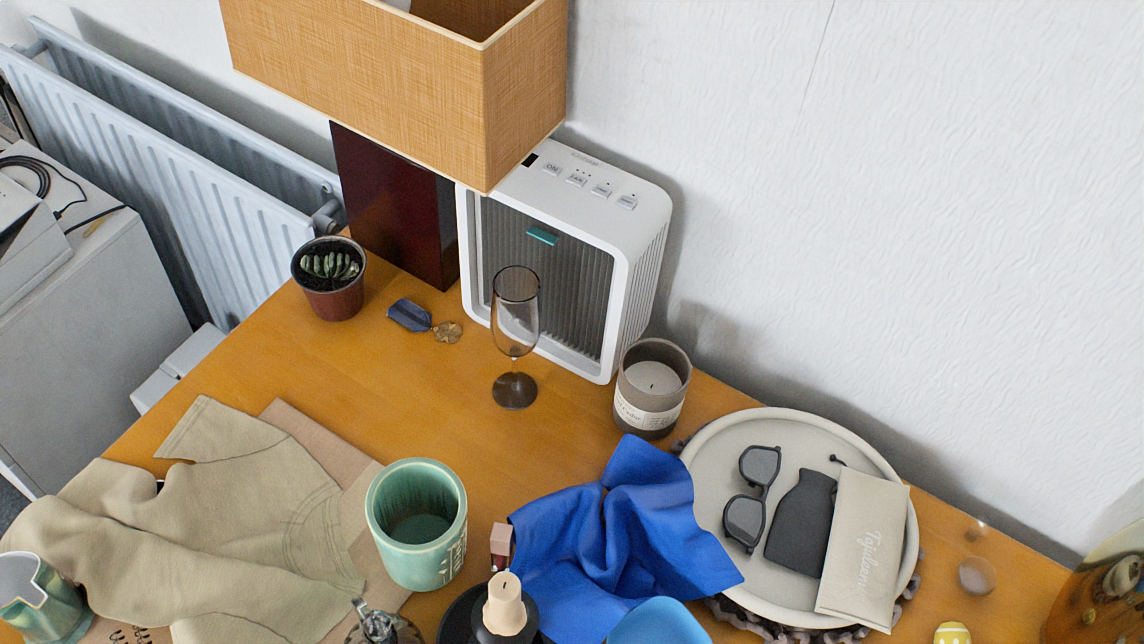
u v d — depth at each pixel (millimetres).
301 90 999
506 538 920
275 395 1110
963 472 1071
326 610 933
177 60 1461
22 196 1253
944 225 847
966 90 739
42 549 942
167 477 987
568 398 1132
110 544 950
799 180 913
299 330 1172
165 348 1639
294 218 1236
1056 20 652
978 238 834
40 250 1295
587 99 1004
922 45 734
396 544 834
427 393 1125
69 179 1459
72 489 1008
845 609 909
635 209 971
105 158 1491
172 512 951
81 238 1385
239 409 1094
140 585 921
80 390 1486
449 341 1173
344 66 926
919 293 923
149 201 1524
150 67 1532
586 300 1067
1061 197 753
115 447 1050
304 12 902
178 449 1052
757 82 859
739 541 968
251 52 1004
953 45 718
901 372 1017
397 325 1186
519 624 830
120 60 1580
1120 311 792
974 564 1020
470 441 1087
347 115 982
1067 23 649
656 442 1100
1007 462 1015
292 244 1311
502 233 1064
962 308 903
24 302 1302
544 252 1050
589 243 955
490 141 893
